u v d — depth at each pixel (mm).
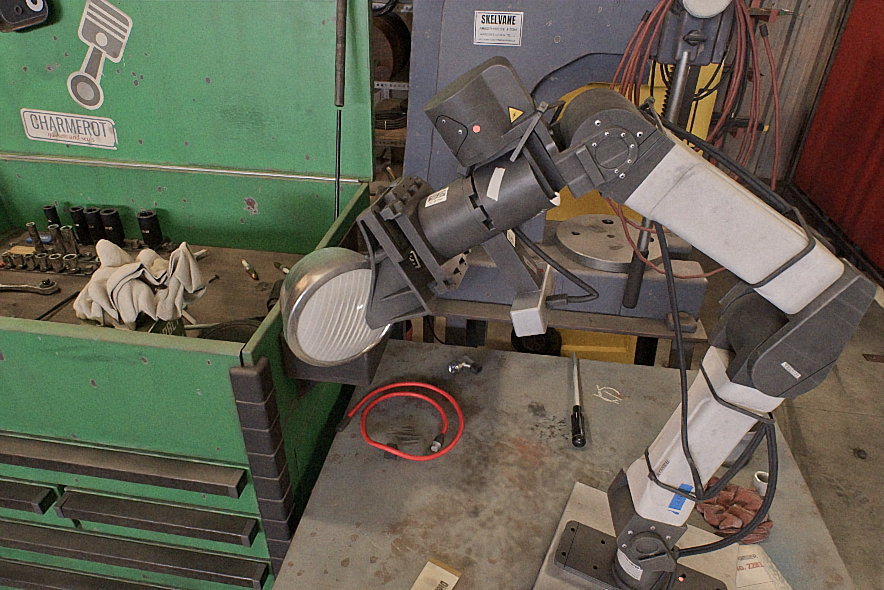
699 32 879
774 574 747
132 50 1128
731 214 443
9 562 1037
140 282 736
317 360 546
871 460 2087
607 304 1210
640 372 1091
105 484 867
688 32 892
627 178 425
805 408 2322
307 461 927
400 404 1007
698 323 1205
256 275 1156
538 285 496
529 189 439
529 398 1025
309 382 847
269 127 1159
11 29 1113
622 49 1024
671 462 588
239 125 1166
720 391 532
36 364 749
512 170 441
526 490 855
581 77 1096
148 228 1206
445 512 821
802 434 2192
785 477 883
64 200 1272
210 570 900
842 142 3245
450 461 900
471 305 1250
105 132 1216
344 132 1141
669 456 590
